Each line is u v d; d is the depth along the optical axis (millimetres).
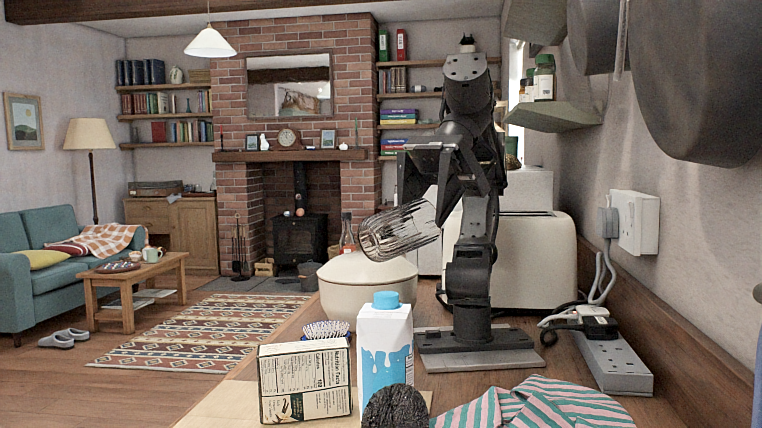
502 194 1024
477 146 993
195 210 5428
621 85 963
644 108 600
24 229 4121
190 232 5460
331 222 5623
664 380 694
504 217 1051
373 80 5098
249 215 5354
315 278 4753
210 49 3700
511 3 1315
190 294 4757
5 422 2520
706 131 466
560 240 1018
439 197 720
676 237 703
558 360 822
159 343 3521
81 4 4196
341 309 944
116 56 5668
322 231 5388
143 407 2643
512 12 1394
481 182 806
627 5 654
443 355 827
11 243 3967
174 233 5490
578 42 794
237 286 5013
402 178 772
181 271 4375
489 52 5198
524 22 1464
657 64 537
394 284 938
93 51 5324
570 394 697
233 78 5190
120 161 5730
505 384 742
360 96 5006
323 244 5424
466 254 860
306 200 5429
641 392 698
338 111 5055
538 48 2095
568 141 1500
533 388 699
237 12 4840
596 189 1159
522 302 1036
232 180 5306
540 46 2054
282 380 627
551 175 1265
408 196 780
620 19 686
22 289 3462
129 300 3712
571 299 1032
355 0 3920
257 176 5568
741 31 416
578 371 781
